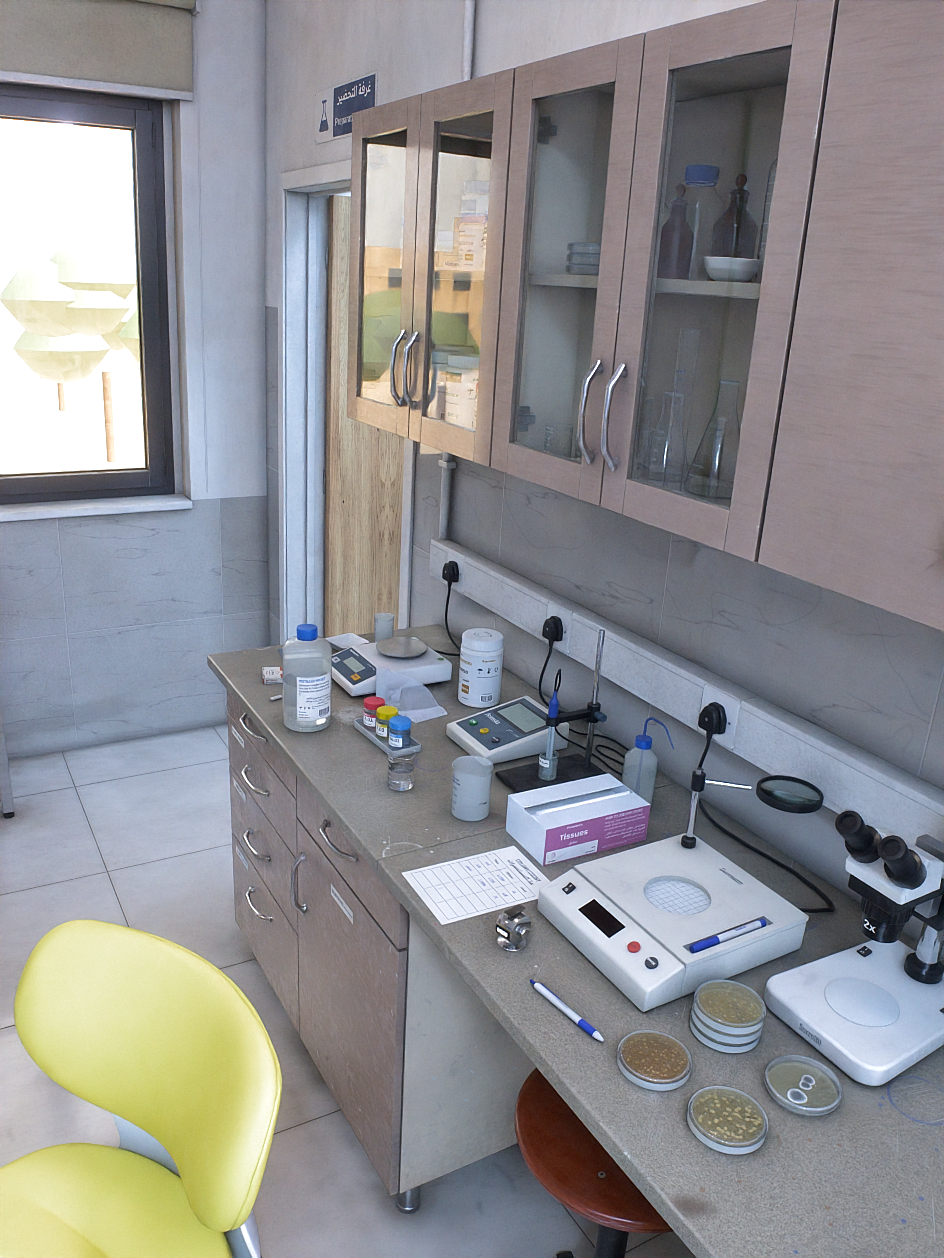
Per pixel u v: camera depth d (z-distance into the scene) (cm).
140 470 371.1
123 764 371.9
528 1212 199.6
